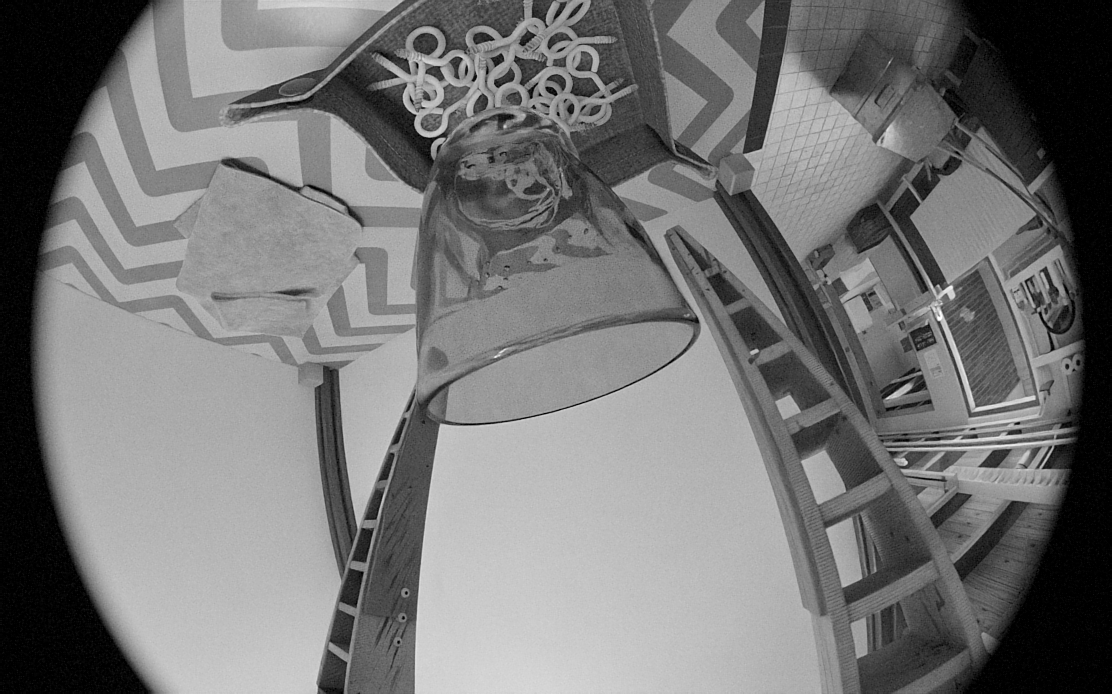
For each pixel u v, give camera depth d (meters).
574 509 0.273
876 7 0.406
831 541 0.191
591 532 0.263
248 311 0.215
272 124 0.114
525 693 0.226
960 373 1.493
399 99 0.141
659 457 0.264
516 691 0.229
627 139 0.205
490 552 0.283
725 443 0.249
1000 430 0.881
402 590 0.060
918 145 0.766
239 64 0.073
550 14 0.109
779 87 0.884
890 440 2.765
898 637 0.109
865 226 1.964
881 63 0.559
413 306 0.342
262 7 0.056
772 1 0.110
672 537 0.241
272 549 0.229
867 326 5.604
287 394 0.335
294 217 0.172
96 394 0.084
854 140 1.177
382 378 0.380
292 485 0.294
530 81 0.152
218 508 0.188
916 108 0.559
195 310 0.192
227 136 0.101
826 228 2.179
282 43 0.079
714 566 0.222
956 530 0.793
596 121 0.190
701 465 0.251
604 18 0.126
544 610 0.252
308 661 0.186
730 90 0.183
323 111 0.096
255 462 0.256
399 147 0.153
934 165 1.088
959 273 1.254
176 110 0.064
